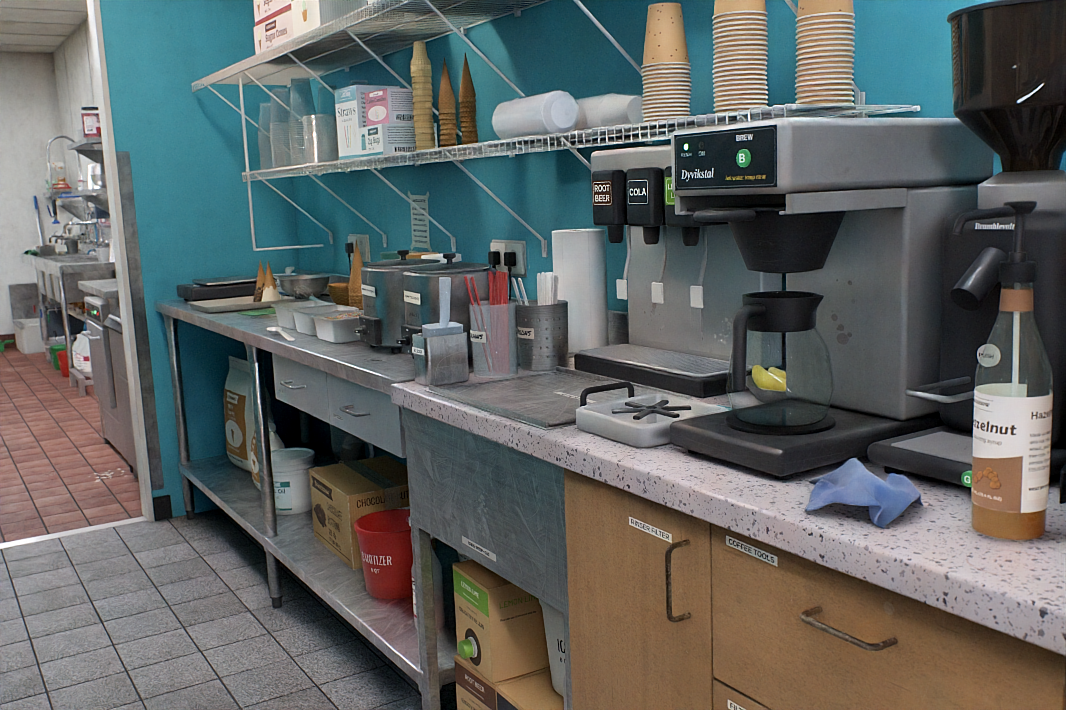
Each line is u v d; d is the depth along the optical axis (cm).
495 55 280.4
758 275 184.1
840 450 131.6
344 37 303.8
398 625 250.5
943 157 135.6
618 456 143.6
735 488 126.3
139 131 399.0
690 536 133.1
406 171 337.5
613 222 199.5
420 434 202.8
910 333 136.3
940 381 134.3
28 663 292.5
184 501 418.5
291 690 270.0
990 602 93.2
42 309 859.8
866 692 110.5
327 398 257.6
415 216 335.6
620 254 242.8
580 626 159.2
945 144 135.5
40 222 976.3
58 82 956.8
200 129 411.2
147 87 398.7
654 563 140.6
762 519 117.6
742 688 127.9
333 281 400.0
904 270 134.6
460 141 303.4
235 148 419.5
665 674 141.5
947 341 132.0
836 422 139.4
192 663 288.2
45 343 864.5
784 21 190.6
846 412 145.1
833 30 158.3
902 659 105.7
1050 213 119.3
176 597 337.1
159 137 403.2
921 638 103.3
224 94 414.6
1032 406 101.6
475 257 304.2
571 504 157.1
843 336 144.6
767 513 116.9
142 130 399.6
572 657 162.4
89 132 688.2
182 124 407.3
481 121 291.3
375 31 293.3
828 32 158.5
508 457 173.1
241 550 380.0
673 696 140.6
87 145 717.1
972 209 129.2
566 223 260.7
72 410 657.2
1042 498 103.8
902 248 134.3
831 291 145.5
